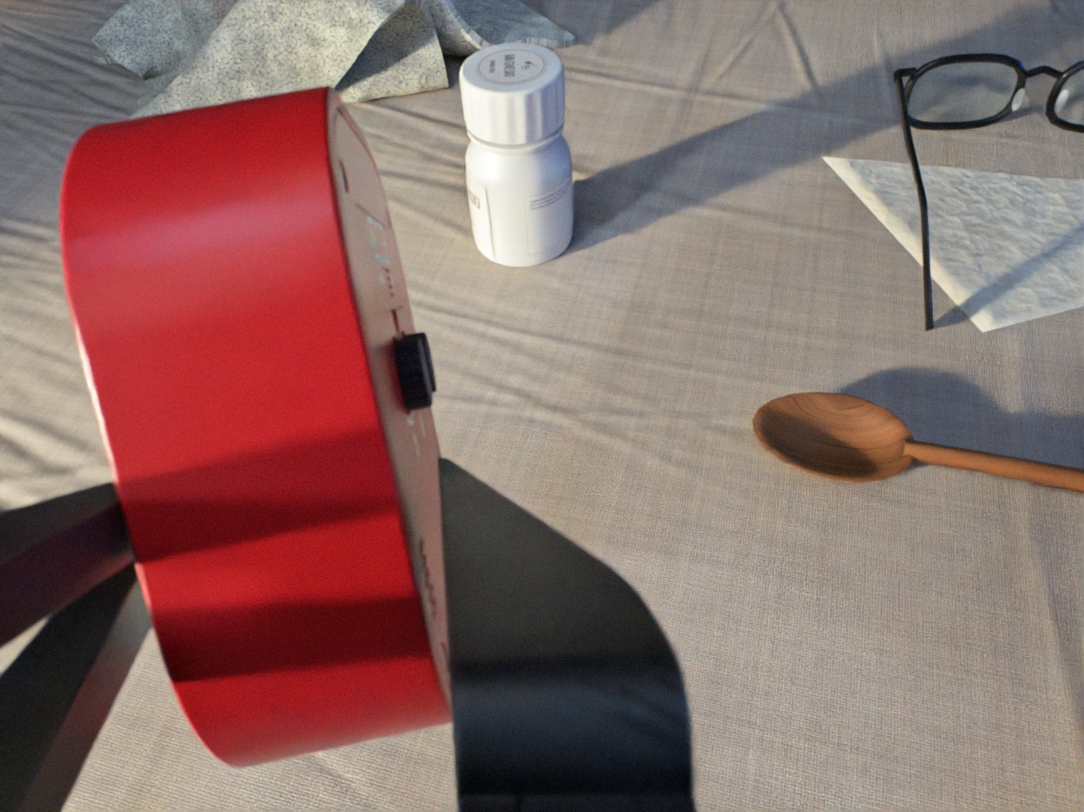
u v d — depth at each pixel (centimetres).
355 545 12.2
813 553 27.6
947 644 25.4
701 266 36.8
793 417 30.8
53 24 54.8
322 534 12.1
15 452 31.9
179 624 12.1
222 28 43.2
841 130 42.9
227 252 11.6
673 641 25.9
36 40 53.5
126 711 25.3
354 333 11.8
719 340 33.9
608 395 32.3
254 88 44.4
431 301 36.2
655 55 48.6
